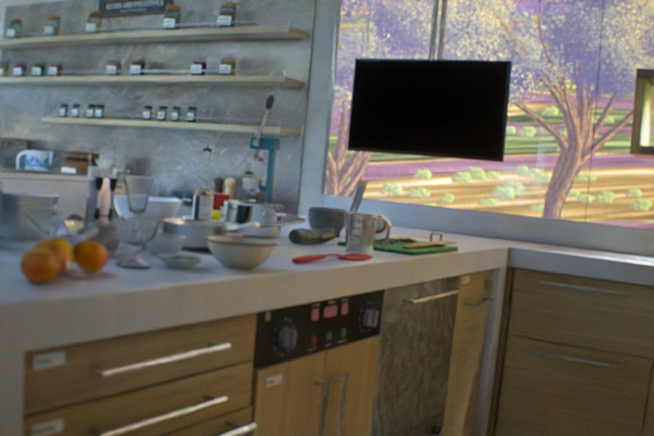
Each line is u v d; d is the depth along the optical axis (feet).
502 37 11.860
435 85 11.482
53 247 4.625
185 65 15.049
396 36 12.754
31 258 4.349
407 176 12.706
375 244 8.514
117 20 15.963
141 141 15.642
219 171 14.667
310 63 13.681
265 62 14.117
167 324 4.803
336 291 6.566
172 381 5.058
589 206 11.256
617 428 9.804
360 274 6.897
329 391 6.866
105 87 16.144
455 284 9.181
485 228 12.051
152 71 15.478
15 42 16.718
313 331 6.515
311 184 13.722
